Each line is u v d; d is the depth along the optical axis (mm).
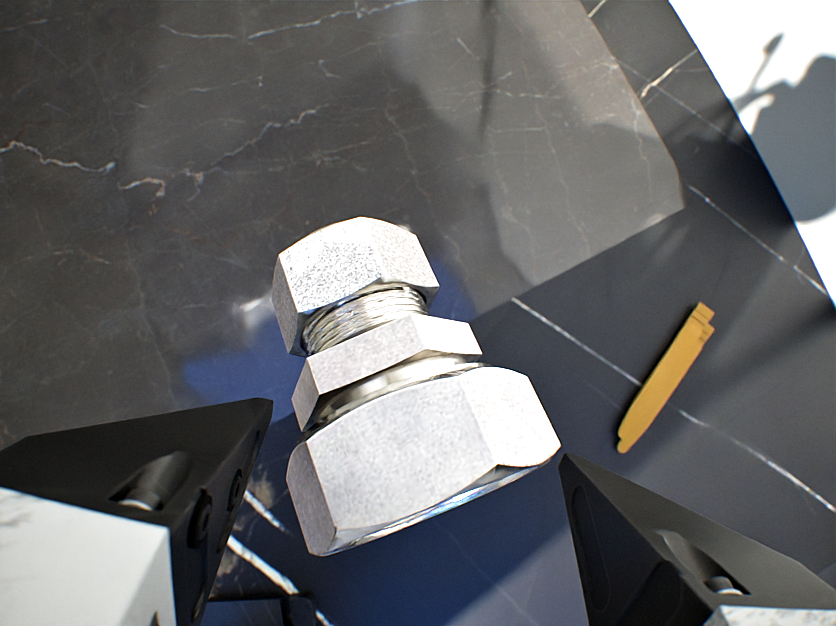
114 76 423
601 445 413
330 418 114
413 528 412
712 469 413
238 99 422
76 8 425
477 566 411
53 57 423
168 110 421
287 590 410
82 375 414
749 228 419
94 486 68
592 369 415
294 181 419
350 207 418
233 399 414
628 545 94
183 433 94
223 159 420
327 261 133
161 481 79
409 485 102
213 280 417
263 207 419
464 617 409
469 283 416
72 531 56
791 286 417
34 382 414
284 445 414
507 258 417
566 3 424
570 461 128
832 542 410
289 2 424
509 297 416
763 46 358
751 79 386
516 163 420
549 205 418
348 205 419
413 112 421
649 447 413
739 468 413
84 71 423
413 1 424
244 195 419
